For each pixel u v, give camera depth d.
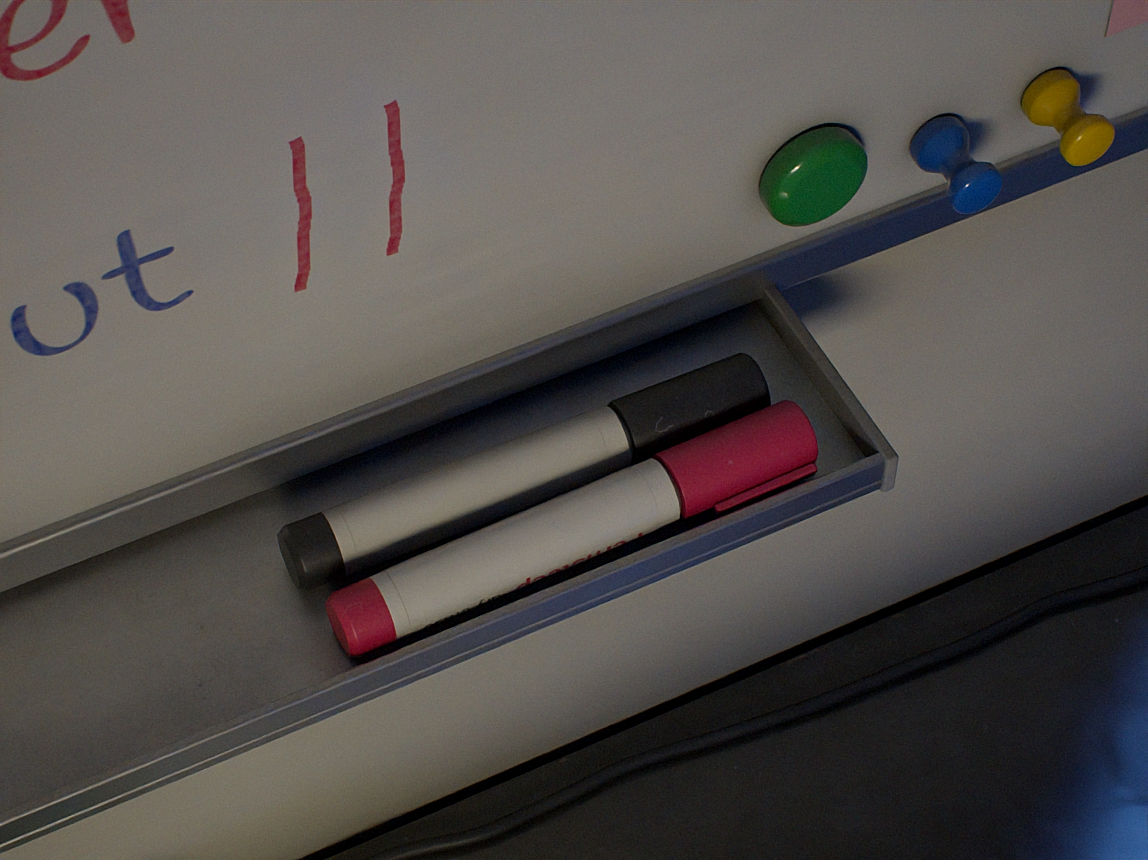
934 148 0.706
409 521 0.669
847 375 0.802
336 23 0.581
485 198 0.648
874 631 0.914
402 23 0.591
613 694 0.880
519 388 0.707
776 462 0.683
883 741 0.887
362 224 0.634
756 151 0.684
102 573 0.678
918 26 0.677
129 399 0.642
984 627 0.910
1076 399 0.878
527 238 0.667
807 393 0.714
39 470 0.646
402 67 0.601
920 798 0.873
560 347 0.702
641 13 0.625
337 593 0.655
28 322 0.606
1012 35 0.699
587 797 0.874
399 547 0.671
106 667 0.661
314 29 0.580
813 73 0.672
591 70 0.632
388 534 0.668
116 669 0.660
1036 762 0.882
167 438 0.659
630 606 0.843
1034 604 0.914
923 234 0.742
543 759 0.891
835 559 0.882
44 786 0.640
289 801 0.834
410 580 0.656
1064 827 0.867
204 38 0.566
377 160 0.620
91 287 0.607
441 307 0.672
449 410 0.699
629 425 0.685
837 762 0.882
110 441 0.650
